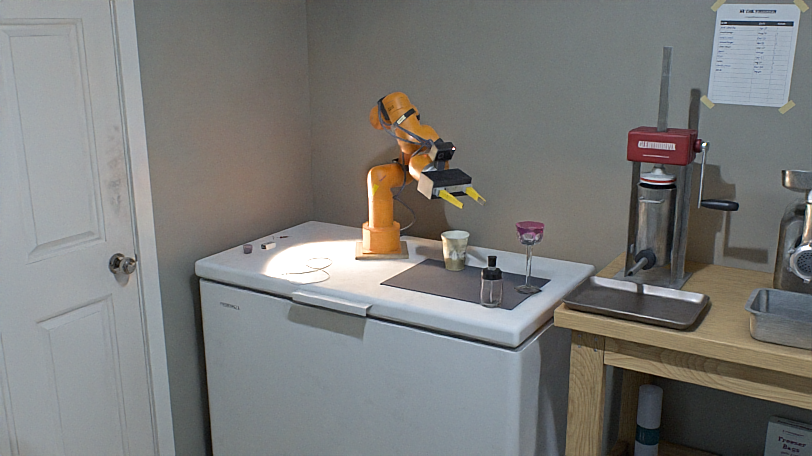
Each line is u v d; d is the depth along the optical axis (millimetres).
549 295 2239
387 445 2324
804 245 1880
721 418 2519
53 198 2187
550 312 2192
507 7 2580
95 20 2224
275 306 2434
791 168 2248
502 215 2762
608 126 2495
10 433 2175
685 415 2580
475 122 2735
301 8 2975
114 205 2363
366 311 2243
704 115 2338
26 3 2043
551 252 2697
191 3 2514
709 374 1902
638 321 1957
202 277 2717
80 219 2271
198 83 2584
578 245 2640
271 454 2599
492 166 2739
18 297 2134
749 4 2207
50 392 2272
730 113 2299
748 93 2260
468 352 2100
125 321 2456
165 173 2515
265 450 2610
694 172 2390
